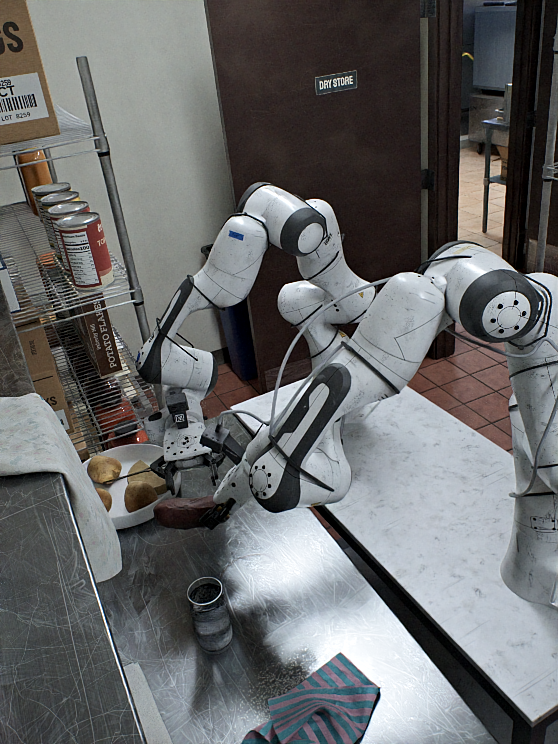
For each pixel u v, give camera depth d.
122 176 3.373
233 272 1.392
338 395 0.976
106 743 0.482
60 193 1.956
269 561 1.415
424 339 0.970
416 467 1.633
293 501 1.025
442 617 1.252
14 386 0.960
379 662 1.181
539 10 3.990
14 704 0.518
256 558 1.426
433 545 1.409
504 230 4.761
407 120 3.122
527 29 4.051
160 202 3.510
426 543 1.416
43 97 1.537
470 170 7.161
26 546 0.669
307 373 3.514
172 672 1.209
